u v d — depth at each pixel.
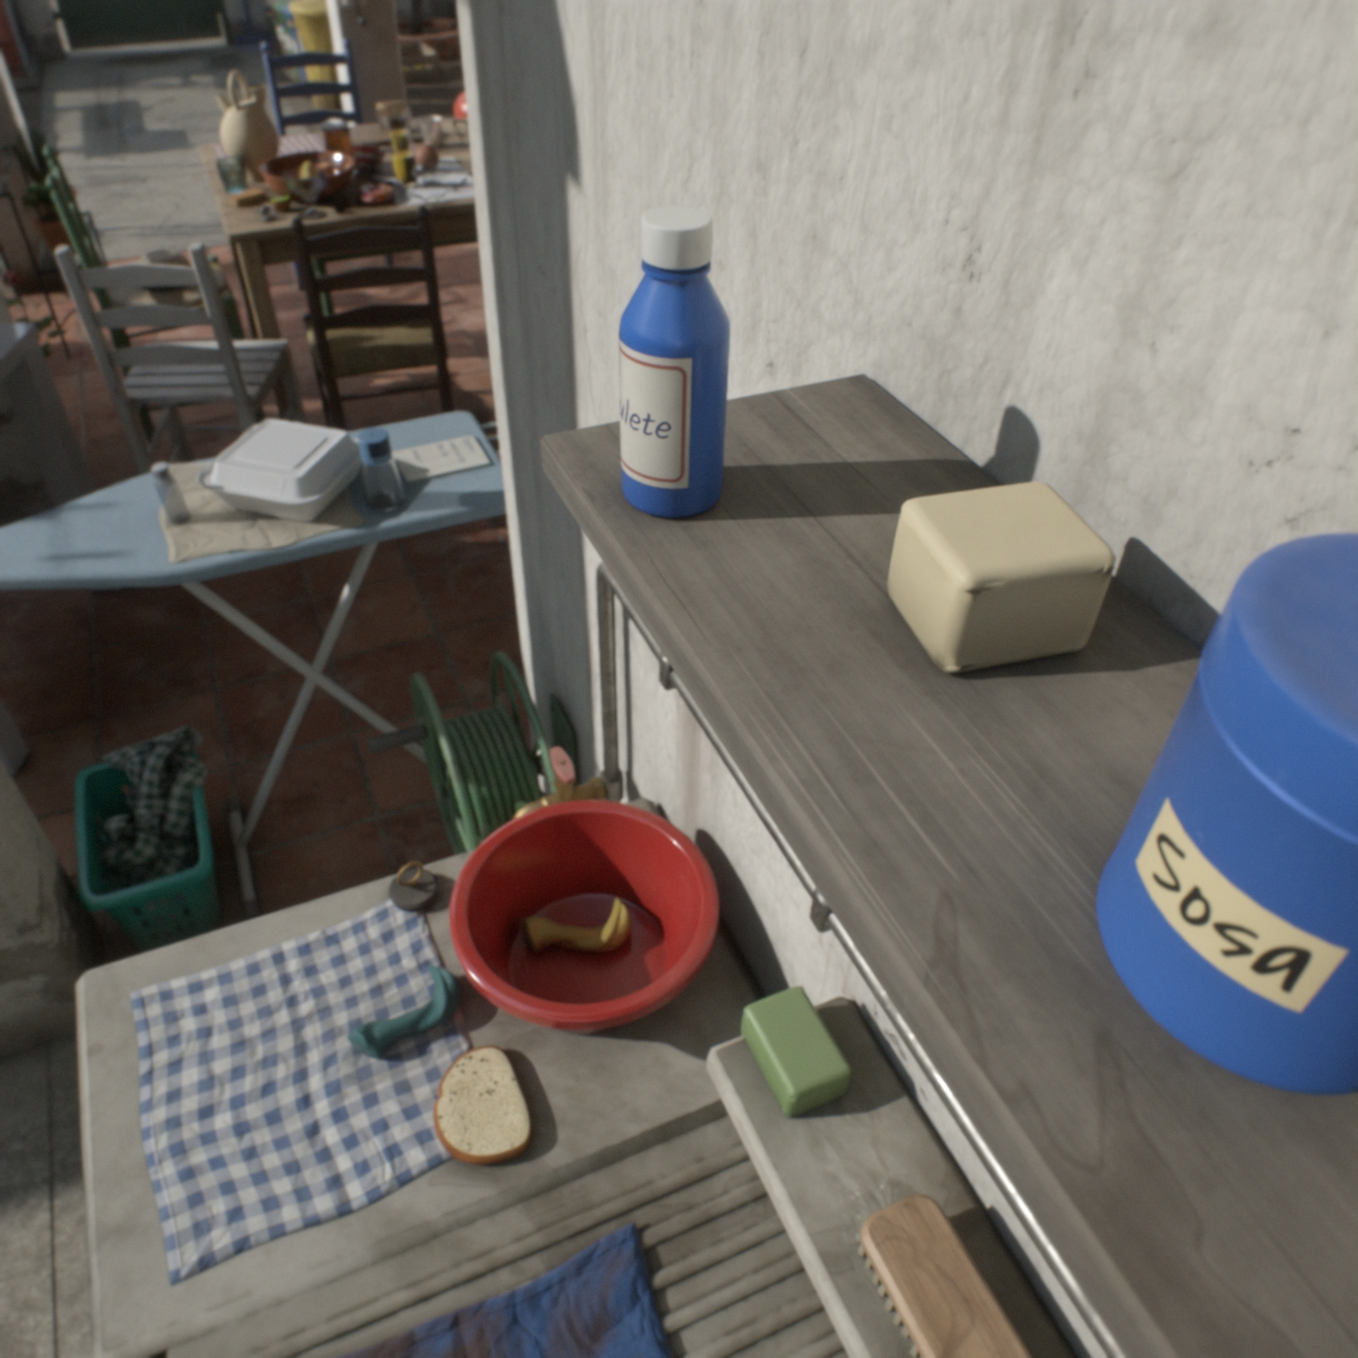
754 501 0.508
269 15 7.217
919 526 0.411
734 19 0.646
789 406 0.580
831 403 0.584
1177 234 0.396
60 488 2.735
